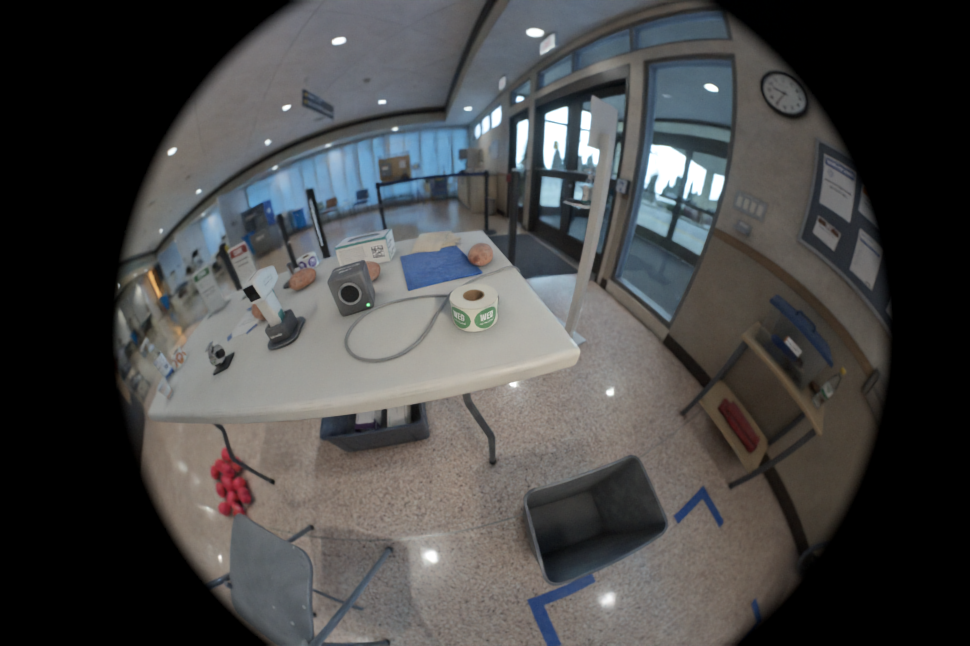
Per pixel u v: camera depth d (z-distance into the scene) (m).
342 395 0.271
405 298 0.460
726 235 0.787
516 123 2.957
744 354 0.803
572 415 1.041
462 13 0.742
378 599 0.336
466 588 0.443
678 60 0.400
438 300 0.464
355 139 4.710
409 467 0.811
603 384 1.185
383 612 0.294
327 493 0.635
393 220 4.525
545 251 2.743
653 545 0.505
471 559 0.539
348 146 4.793
